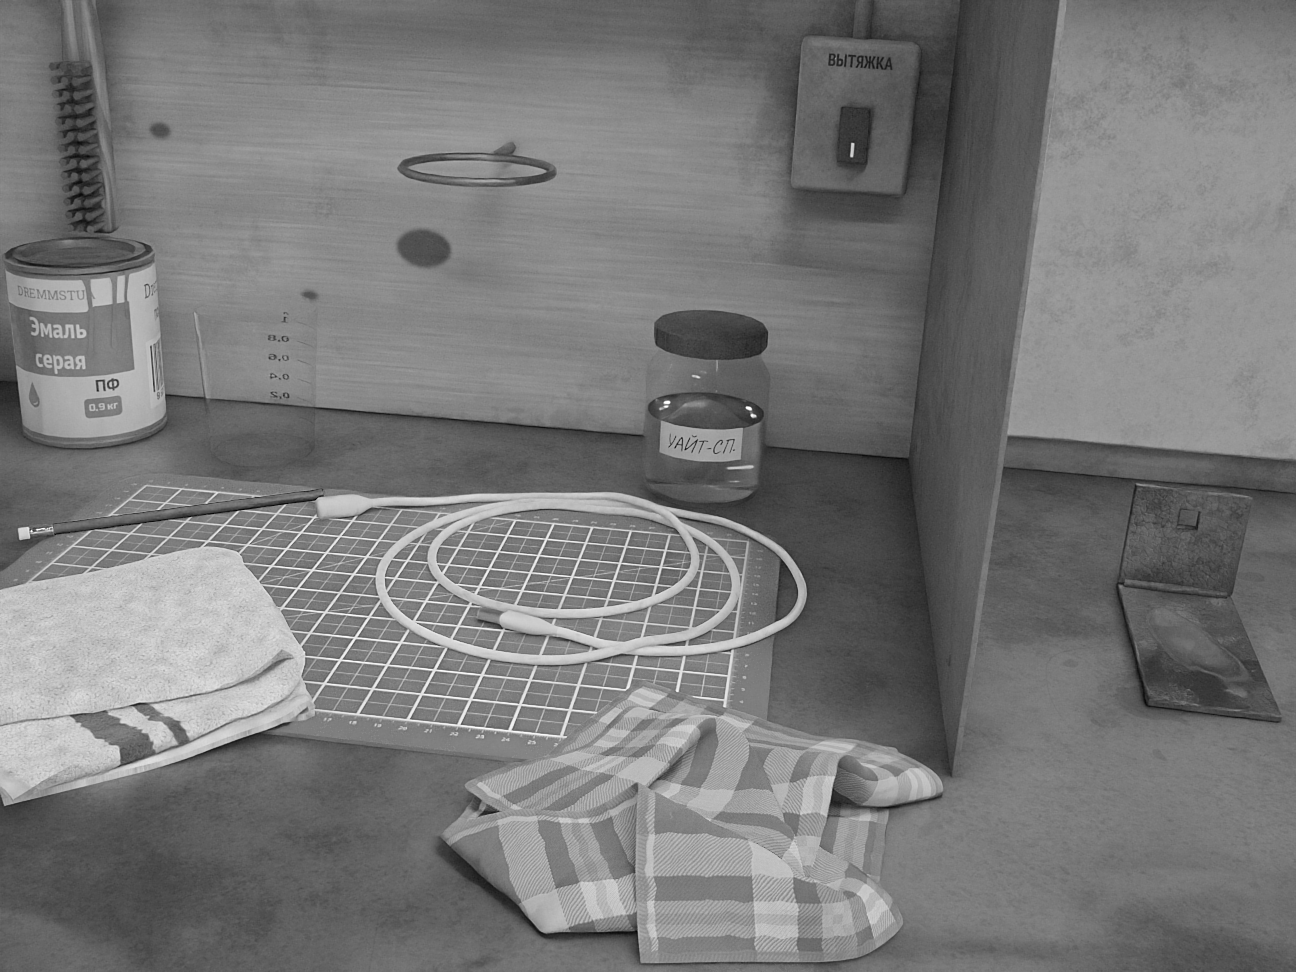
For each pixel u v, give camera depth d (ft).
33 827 1.969
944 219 3.112
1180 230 3.210
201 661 2.258
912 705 2.414
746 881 1.804
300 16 3.326
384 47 3.330
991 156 2.369
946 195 3.110
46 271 3.171
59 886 1.855
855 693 2.443
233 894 1.862
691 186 3.364
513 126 3.362
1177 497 2.791
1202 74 3.085
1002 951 1.832
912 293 3.393
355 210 3.479
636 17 3.241
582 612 2.629
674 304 3.471
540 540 2.956
